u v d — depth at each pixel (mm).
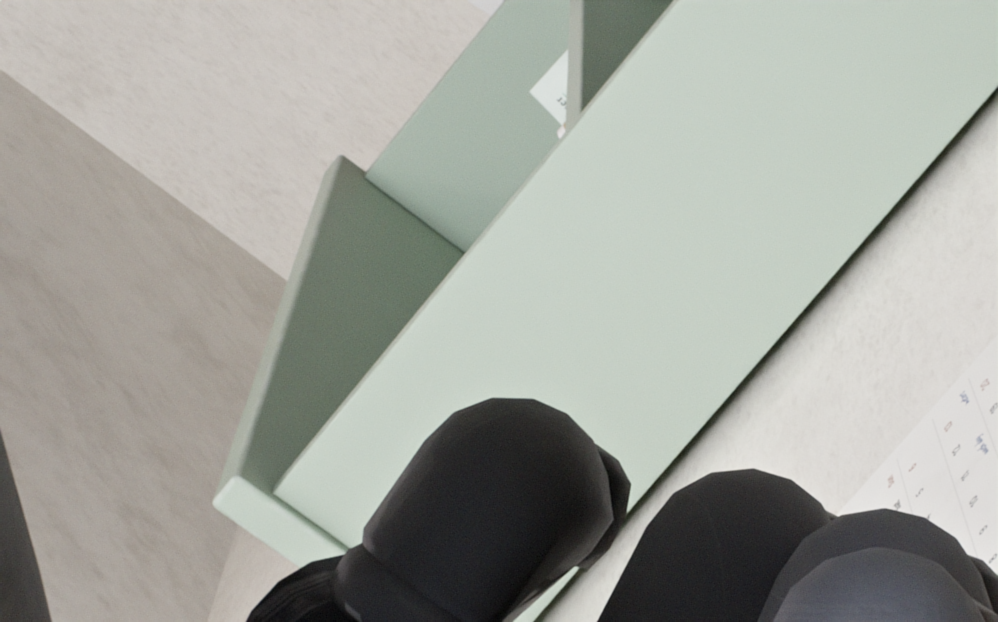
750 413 1994
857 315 1927
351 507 2022
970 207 1867
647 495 2085
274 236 4544
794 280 1972
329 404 2241
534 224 1952
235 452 2069
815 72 1920
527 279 1966
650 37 1909
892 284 1904
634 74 1917
